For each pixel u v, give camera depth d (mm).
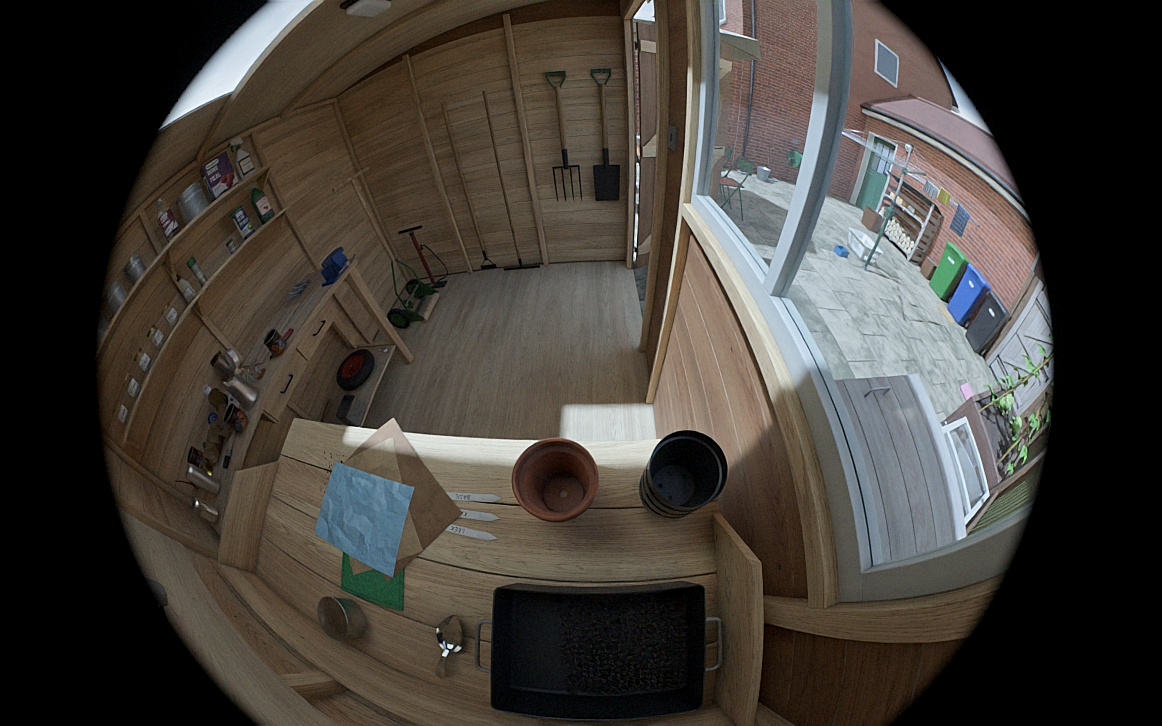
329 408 1449
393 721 139
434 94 1216
